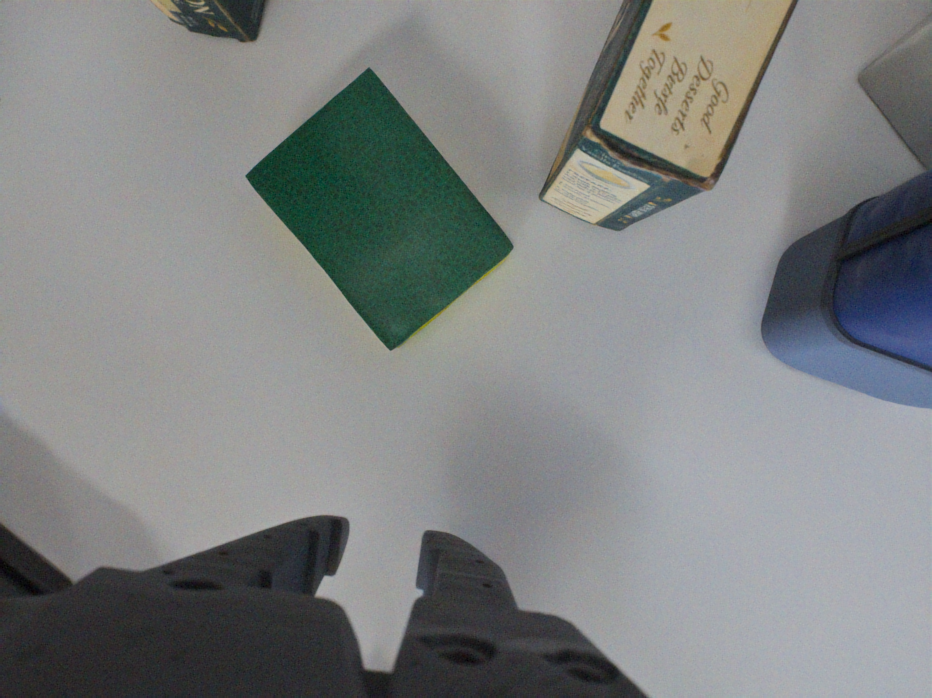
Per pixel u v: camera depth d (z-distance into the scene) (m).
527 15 0.218
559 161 0.179
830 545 0.233
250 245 0.227
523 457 0.232
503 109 0.221
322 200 0.202
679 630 0.237
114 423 0.233
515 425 0.231
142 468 0.234
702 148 0.138
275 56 0.221
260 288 0.228
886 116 0.218
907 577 0.234
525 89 0.221
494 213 0.224
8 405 0.233
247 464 0.234
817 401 0.229
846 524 0.232
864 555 0.233
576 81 0.220
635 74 0.135
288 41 0.220
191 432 0.233
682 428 0.230
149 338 0.230
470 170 0.223
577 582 0.236
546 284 0.226
